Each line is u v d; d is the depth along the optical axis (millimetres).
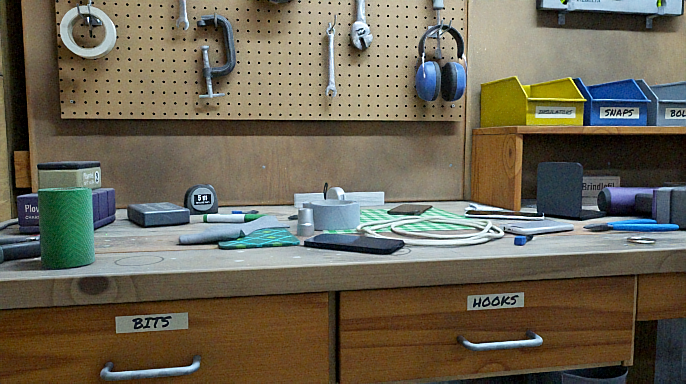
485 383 1752
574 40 1486
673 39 1544
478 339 777
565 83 1313
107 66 1243
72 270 673
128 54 1249
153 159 1302
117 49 1244
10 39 1276
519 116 1252
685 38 1551
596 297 808
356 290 736
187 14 1266
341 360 741
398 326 752
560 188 1111
